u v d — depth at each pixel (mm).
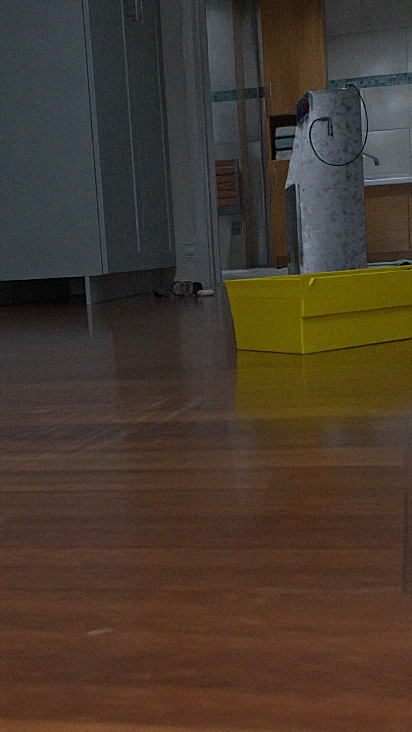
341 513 536
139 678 343
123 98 3455
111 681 342
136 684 339
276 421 831
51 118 3153
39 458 737
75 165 3157
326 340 1354
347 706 313
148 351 1504
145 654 364
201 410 913
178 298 3209
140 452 736
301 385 1036
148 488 621
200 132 4027
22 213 3213
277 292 1352
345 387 1003
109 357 1450
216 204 4119
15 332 2094
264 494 588
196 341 1623
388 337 1425
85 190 3161
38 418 925
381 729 298
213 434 790
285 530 511
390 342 1417
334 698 319
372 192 6286
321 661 348
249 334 1419
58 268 3212
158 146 3912
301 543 487
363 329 1393
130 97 3513
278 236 6867
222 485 617
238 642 369
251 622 388
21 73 3154
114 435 813
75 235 3186
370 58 6937
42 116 3158
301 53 6681
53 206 3189
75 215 3178
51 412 957
